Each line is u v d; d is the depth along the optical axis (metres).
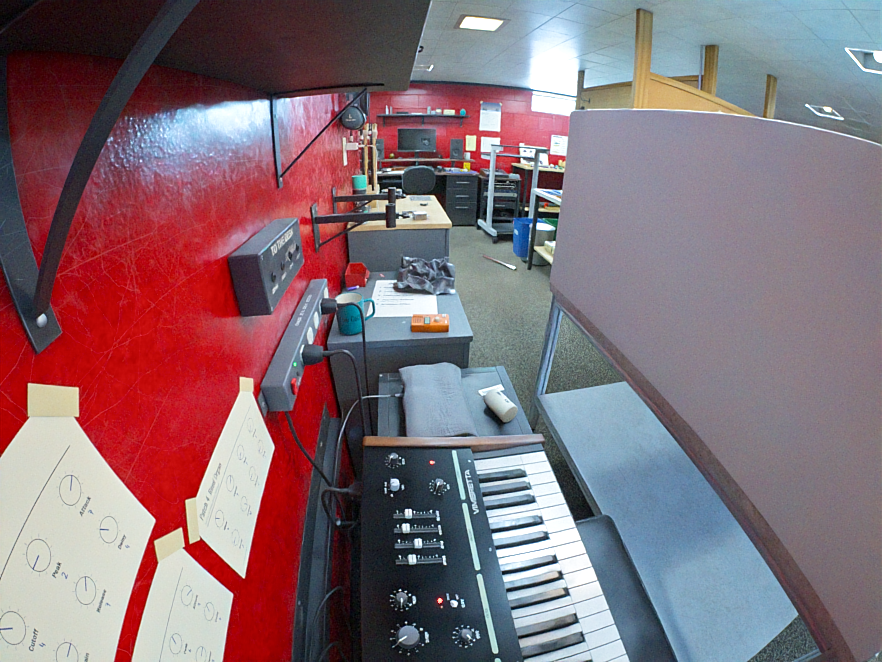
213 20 0.140
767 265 0.408
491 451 0.615
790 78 1.248
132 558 0.156
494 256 3.648
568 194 1.011
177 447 0.250
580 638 0.321
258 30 0.180
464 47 2.481
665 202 0.622
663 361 0.678
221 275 0.362
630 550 0.818
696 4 0.942
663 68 2.129
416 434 0.689
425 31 2.050
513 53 2.569
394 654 0.292
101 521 0.138
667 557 0.778
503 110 4.559
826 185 0.279
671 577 0.722
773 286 0.401
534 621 0.355
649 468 1.074
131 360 0.202
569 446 1.183
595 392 1.441
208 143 0.304
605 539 0.639
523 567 0.417
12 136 0.073
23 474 0.087
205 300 0.325
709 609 0.610
